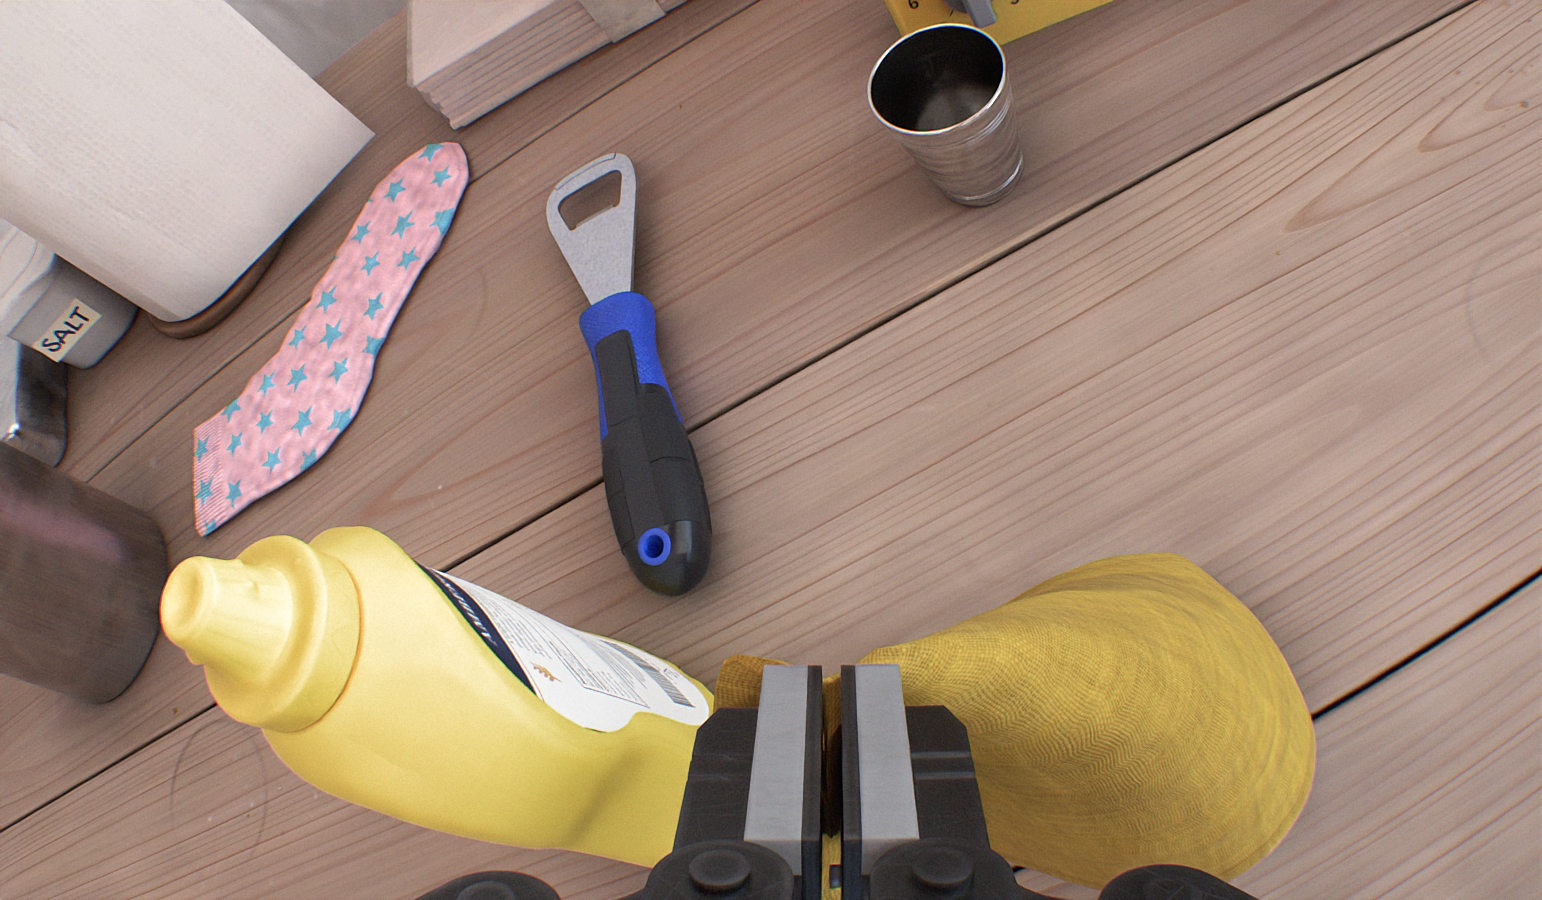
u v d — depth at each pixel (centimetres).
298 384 49.6
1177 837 21.7
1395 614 27.4
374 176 54.5
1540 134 29.8
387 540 23.8
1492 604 26.5
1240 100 35.4
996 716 14.8
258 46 46.4
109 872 45.0
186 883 42.4
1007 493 34.0
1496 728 24.8
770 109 44.2
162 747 46.1
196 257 52.0
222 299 54.9
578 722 24.4
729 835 10.1
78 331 58.1
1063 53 39.3
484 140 51.5
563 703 24.5
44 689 52.4
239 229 52.2
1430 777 25.2
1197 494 31.3
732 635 36.1
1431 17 33.2
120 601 46.7
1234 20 36.6
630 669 31.2
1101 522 32.3
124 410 57.9
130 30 41.7
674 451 37.2
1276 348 31.8
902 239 39.1
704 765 11.4
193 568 19.8
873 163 41.0
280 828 41.2
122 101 43.6
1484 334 28.8
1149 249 34.9
